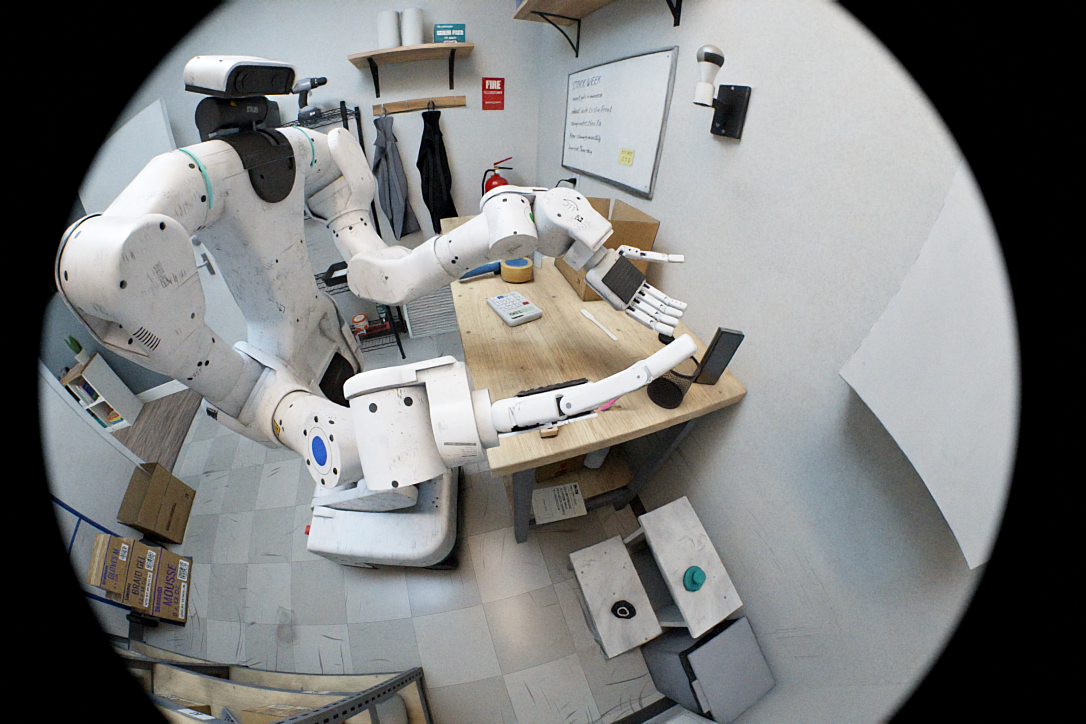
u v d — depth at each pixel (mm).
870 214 234
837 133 221
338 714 291
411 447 212
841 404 370
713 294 652
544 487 1107
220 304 1225
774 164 370
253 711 231
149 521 658
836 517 375
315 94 835
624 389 156
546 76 1068
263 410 278
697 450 821
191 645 509
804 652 374
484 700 709
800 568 449
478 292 838
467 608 963
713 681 455
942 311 123
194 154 120
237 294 303
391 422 207
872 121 152
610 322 755
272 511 1118
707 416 760
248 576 863
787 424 502
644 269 784
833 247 323
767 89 292
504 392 573
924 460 157
